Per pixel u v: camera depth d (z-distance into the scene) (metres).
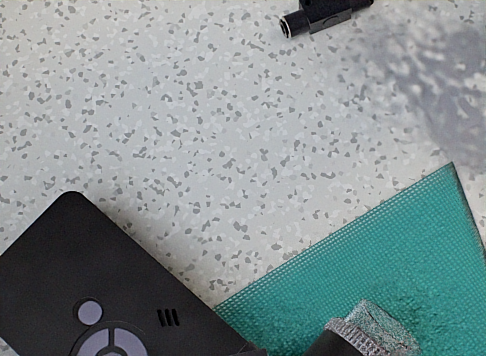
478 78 0.509
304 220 0.491
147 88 0.516
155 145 0.506
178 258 0.488
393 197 0.489
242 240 0.489
